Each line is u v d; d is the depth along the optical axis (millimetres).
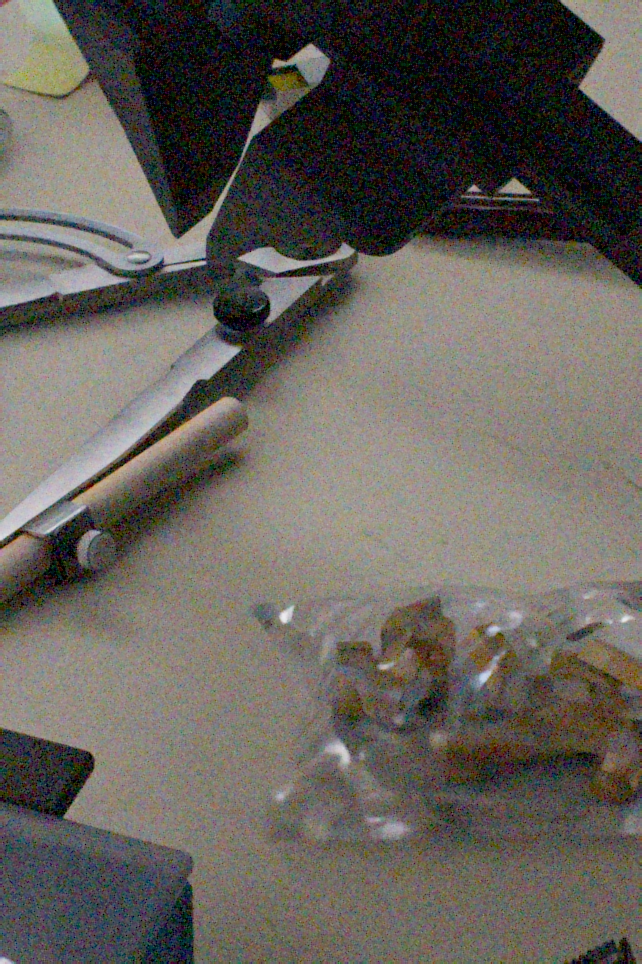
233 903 376
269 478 470
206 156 438
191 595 440
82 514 437
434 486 469
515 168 373
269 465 474
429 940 371
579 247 546
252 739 408
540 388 498
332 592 441
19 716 412
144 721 411
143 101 401
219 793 397
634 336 515
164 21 385
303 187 379
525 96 373
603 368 505
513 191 567
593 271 537
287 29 381
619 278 535
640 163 373
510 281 533
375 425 486
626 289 531
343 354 507
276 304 505
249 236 418
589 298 528
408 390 496
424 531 457
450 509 463
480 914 375
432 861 385
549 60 386
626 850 388
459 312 522
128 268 515
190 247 526
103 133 587
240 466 473
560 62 387
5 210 538
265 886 380
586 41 390
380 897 378
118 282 514
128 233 528
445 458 477
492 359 507
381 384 498
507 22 376
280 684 420
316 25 360
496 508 464
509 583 445
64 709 413
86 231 532
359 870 383
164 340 510
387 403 492
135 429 467
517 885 381
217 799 396
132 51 385
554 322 519
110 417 486
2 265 534
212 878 381
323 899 378
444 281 532
